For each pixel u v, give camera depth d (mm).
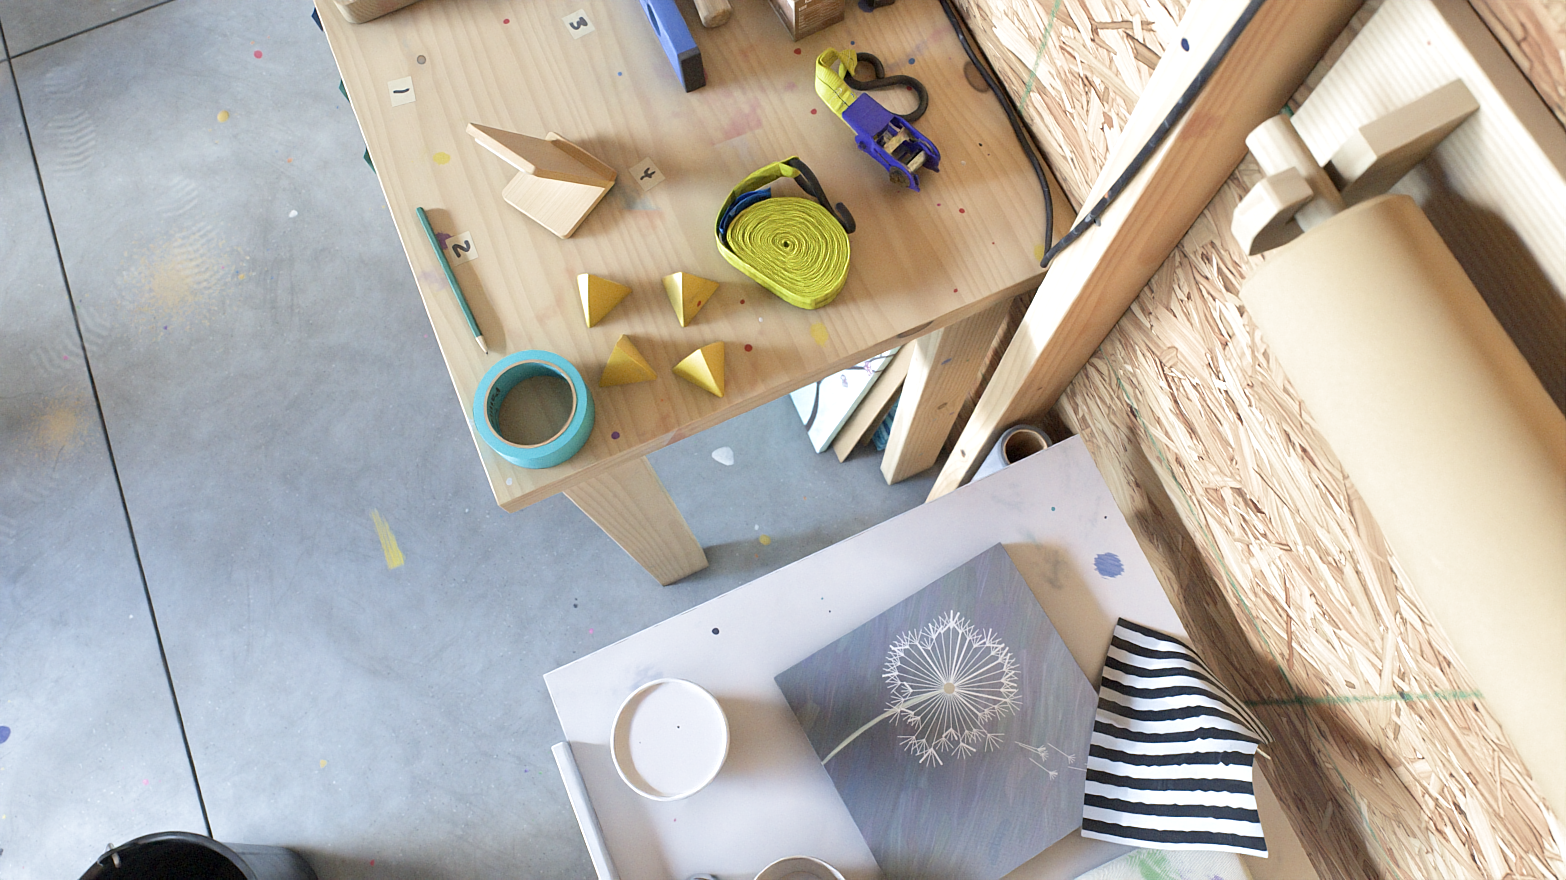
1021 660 931
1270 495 823
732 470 1808
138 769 1675
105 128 2021
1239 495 871
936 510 990
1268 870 895
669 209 952
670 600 1744
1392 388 458
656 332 917
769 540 1770
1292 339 492
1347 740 864
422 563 1767
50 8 2104
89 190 1982
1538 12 442
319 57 2062
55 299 1917
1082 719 916
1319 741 914
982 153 965
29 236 1955
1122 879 875
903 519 988
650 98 986
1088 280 784
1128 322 938
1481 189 485
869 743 912
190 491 1808
